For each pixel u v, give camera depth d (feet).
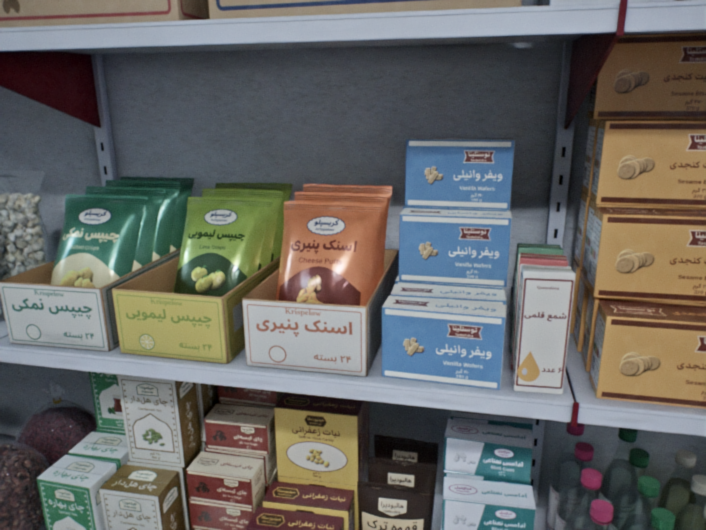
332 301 2.912
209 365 2.864
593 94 2.913
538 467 3.951
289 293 2.977
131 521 3.357
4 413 5.002
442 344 2.607
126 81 3.866
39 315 3.046
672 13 1.993
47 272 3.382
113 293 2.909
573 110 2.985
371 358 2.812
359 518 3.379
